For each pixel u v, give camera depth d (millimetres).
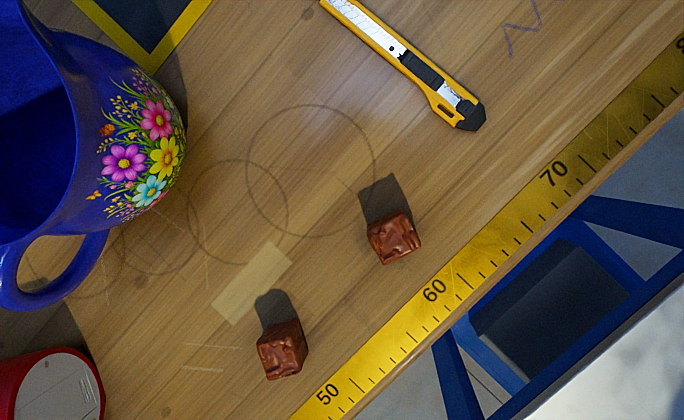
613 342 444
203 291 298
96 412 303
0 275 201
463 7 259
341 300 288
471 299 278
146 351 308
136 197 218
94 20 285
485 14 258
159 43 282
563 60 256
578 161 261
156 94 226
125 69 209
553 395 456
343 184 279
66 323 313
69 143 280
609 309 850
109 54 207
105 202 203
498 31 258
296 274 289
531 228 268
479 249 273
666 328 435
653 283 466
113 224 226
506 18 257
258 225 288
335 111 274
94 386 307
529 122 262
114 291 306
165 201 294
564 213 266
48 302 234
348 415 296
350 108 273
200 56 280
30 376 262
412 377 1242
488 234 272
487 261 274
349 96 272
